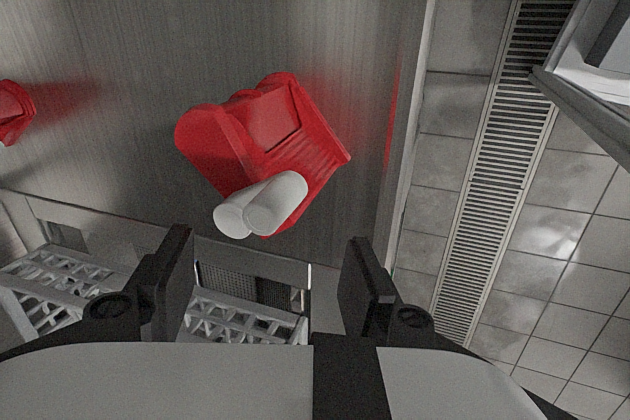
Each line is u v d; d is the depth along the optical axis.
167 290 0.098
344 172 0.360
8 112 0.444
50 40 0.402
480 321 1.456
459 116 1.099
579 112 0.592
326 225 0.400
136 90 0.396
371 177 0.352
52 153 0.499
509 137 1.079
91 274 0.554
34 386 0.052
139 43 0.365
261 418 0.051
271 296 0.751
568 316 1.311
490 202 1.202
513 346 1.463
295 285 0.465
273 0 0.301
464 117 1.096
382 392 0.057
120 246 0.779
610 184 1.052
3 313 0.642
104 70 0.397
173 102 0.387
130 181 0.473
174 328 0.112
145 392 0.053
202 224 0.467
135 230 0.522
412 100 0.287
